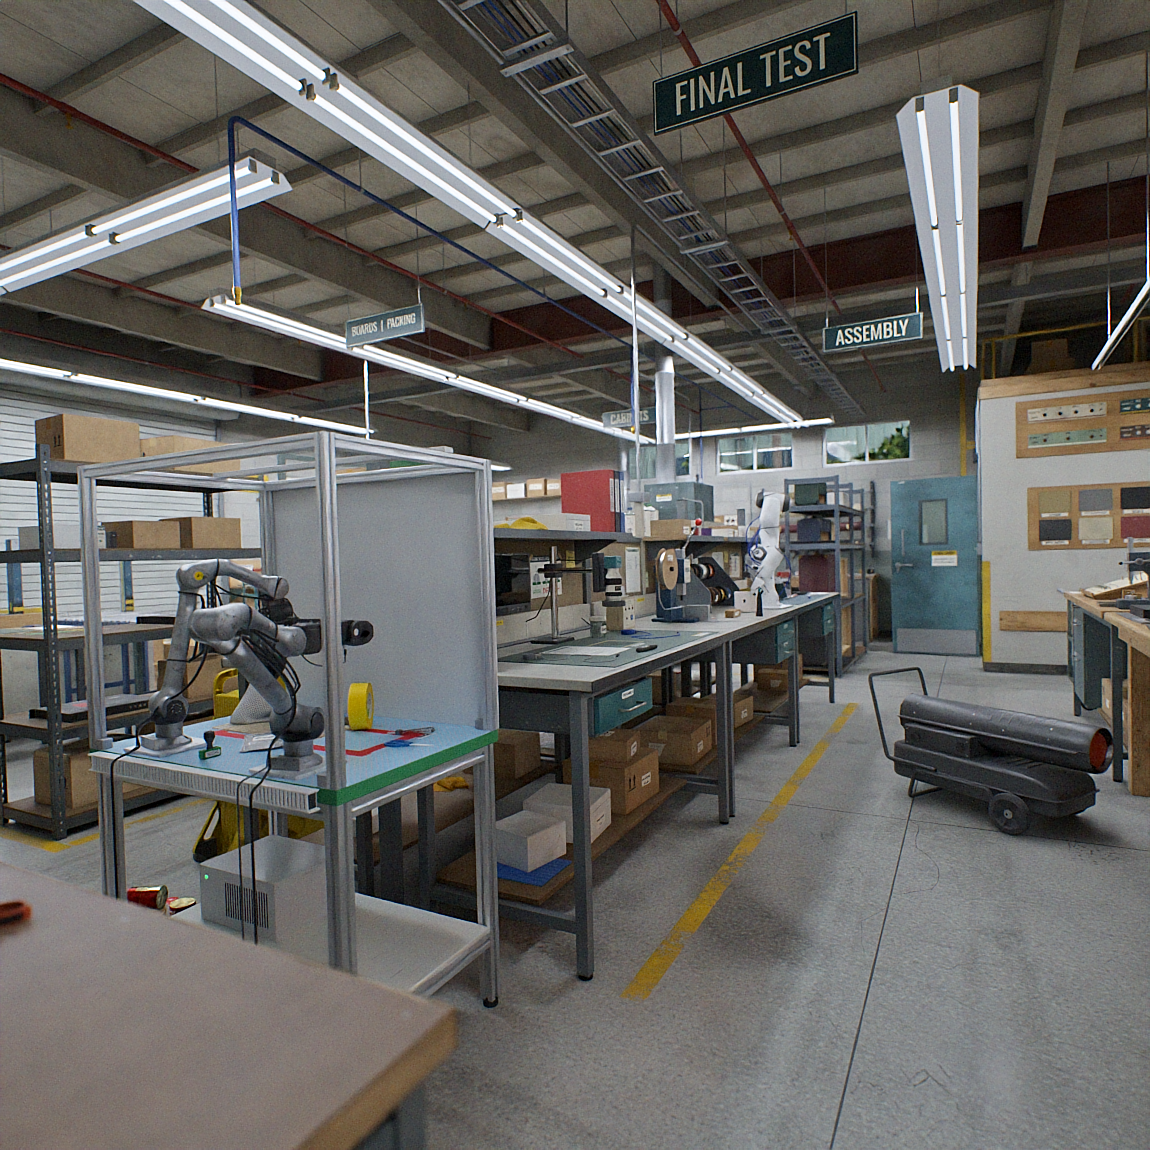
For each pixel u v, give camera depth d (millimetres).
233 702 3162
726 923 2524
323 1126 474
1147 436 6717
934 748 3621
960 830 3293
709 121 4395
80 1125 479
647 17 3530
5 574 7002
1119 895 2648
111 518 7872
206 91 3991
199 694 4232
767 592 4632
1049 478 7093
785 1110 1674
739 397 11326
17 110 3934
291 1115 483
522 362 8407
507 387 7663
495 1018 2037
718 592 4650
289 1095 501
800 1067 1812
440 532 2173
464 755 1979
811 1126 1625
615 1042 1923
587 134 3143
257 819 2903
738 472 11444
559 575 3102
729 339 6966
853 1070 1796
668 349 6306
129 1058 543
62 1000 619
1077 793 3193
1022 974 2178
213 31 2346
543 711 2343
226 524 4363
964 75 4030
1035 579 7175
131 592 6553
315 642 1768
